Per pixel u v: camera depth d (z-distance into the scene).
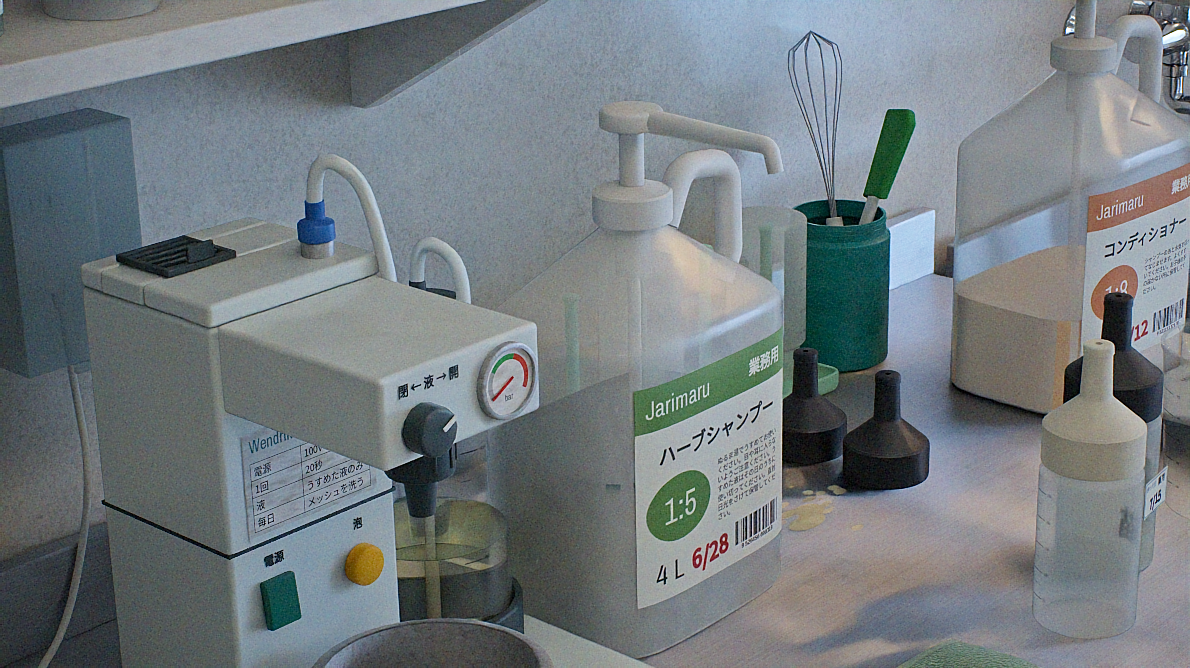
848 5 1.864
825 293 1.759
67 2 1.151
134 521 1.162
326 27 1.154
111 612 1.397
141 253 1.136
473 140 1.572
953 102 2.013
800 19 1.820
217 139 1.405
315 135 1.464
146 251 1.139
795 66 1.829
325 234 1.129
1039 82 2.114
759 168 1.823
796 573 1.443
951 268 2.028
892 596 1.409
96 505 1.397
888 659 1.331
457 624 1.166
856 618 1.382
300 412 1.045
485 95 1.572
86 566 1.375
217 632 1.136
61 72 1.041
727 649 1.347
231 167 1.418
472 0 1.227
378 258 1.136
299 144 1.455
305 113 1.453
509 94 1.589
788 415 1.613
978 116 2.048
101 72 1.058
